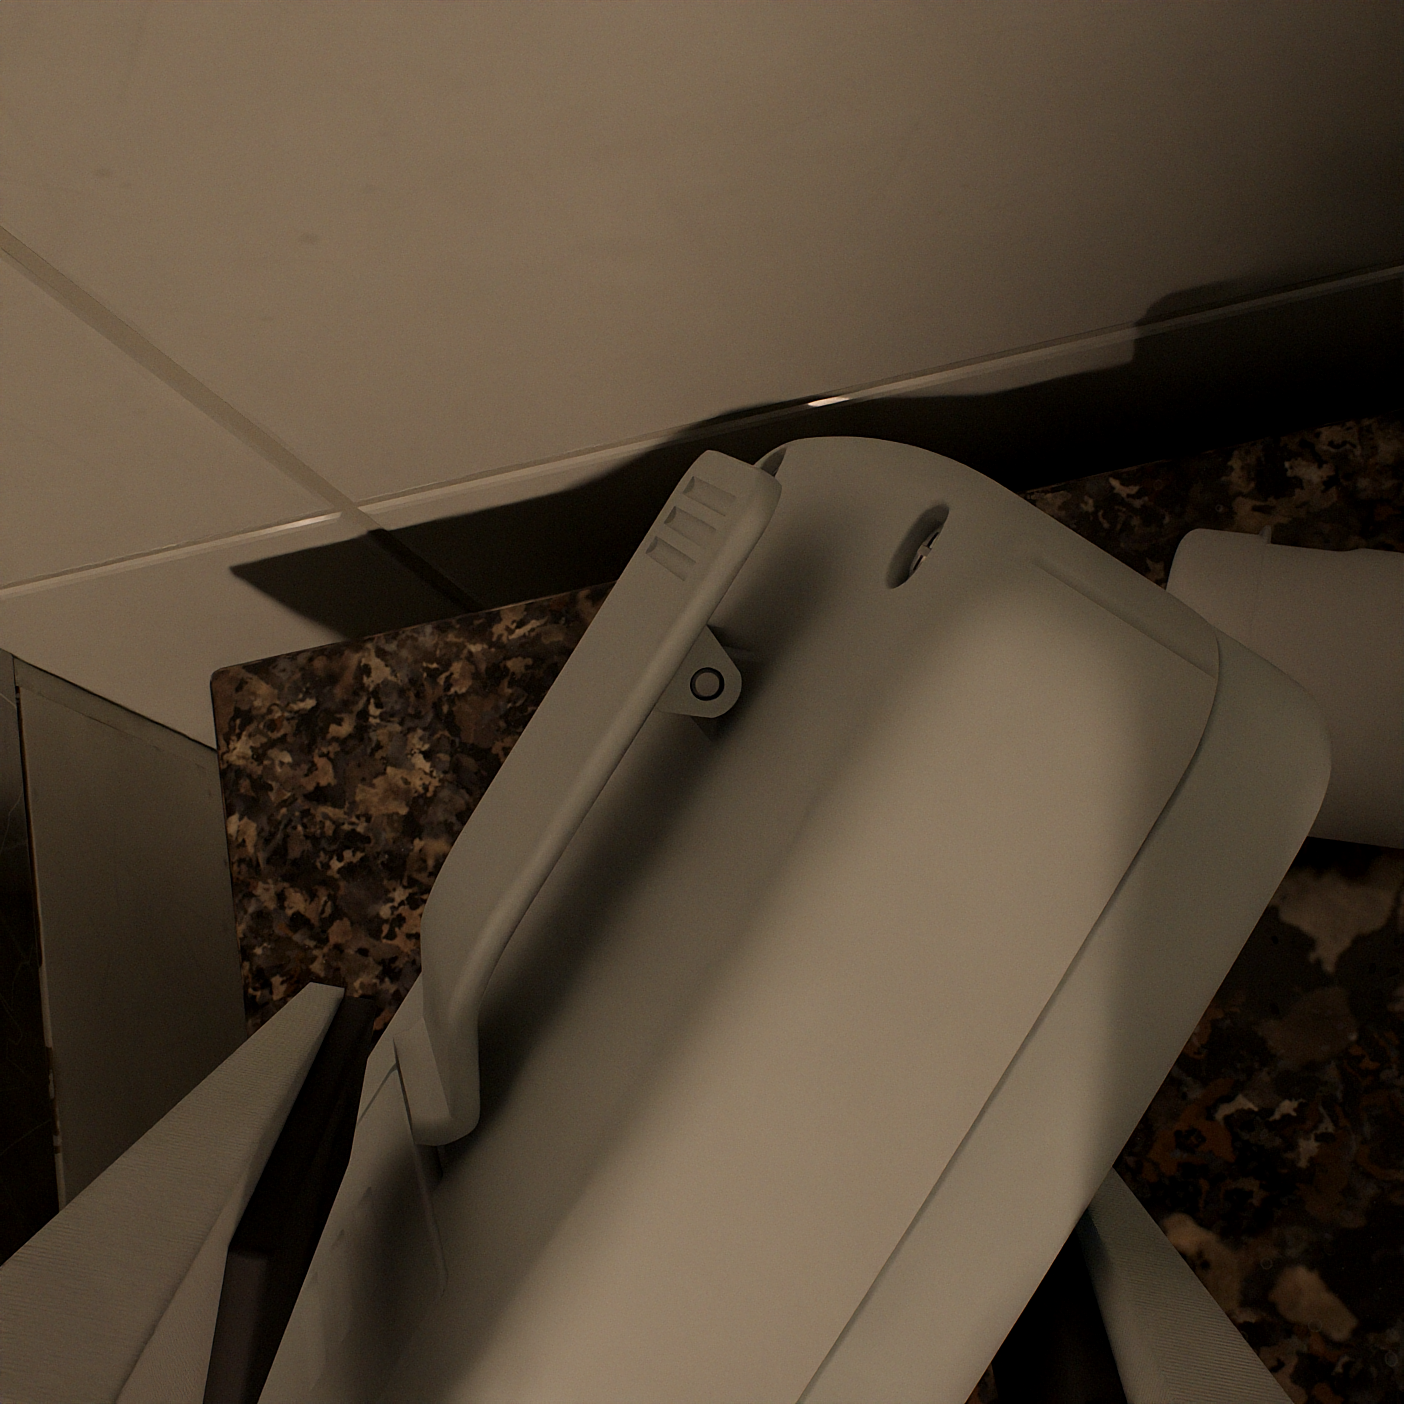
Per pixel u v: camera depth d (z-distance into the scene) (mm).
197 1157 108
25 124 310
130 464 424
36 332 368
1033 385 454
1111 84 345
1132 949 112
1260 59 345
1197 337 443
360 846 447
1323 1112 398
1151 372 457
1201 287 422
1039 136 357
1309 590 372
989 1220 112
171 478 433
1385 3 334
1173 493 427
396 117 323
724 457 133
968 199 374
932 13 318
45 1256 95
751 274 388
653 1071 110
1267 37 339
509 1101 126
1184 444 499
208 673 548
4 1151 467
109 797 544
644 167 347
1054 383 455
